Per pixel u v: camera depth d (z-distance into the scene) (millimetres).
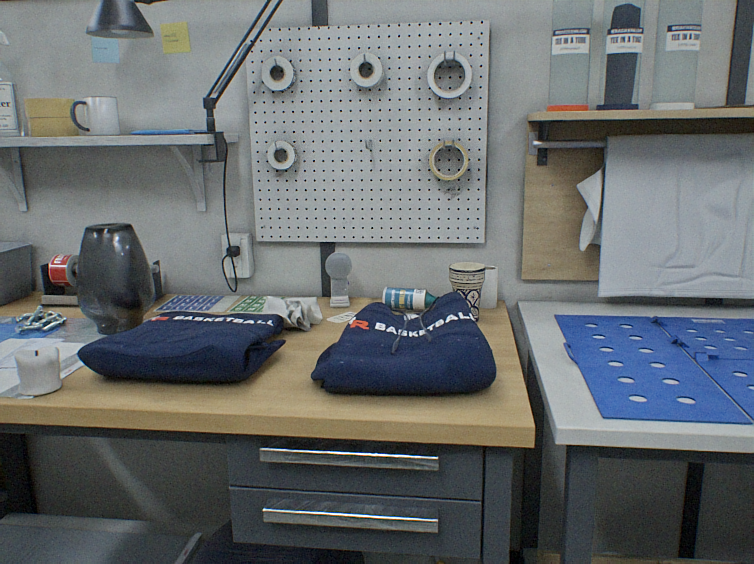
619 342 1388
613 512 1866
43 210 1878
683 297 1700
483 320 1572
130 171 1816
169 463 2021
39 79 1788
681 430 998
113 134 1639
